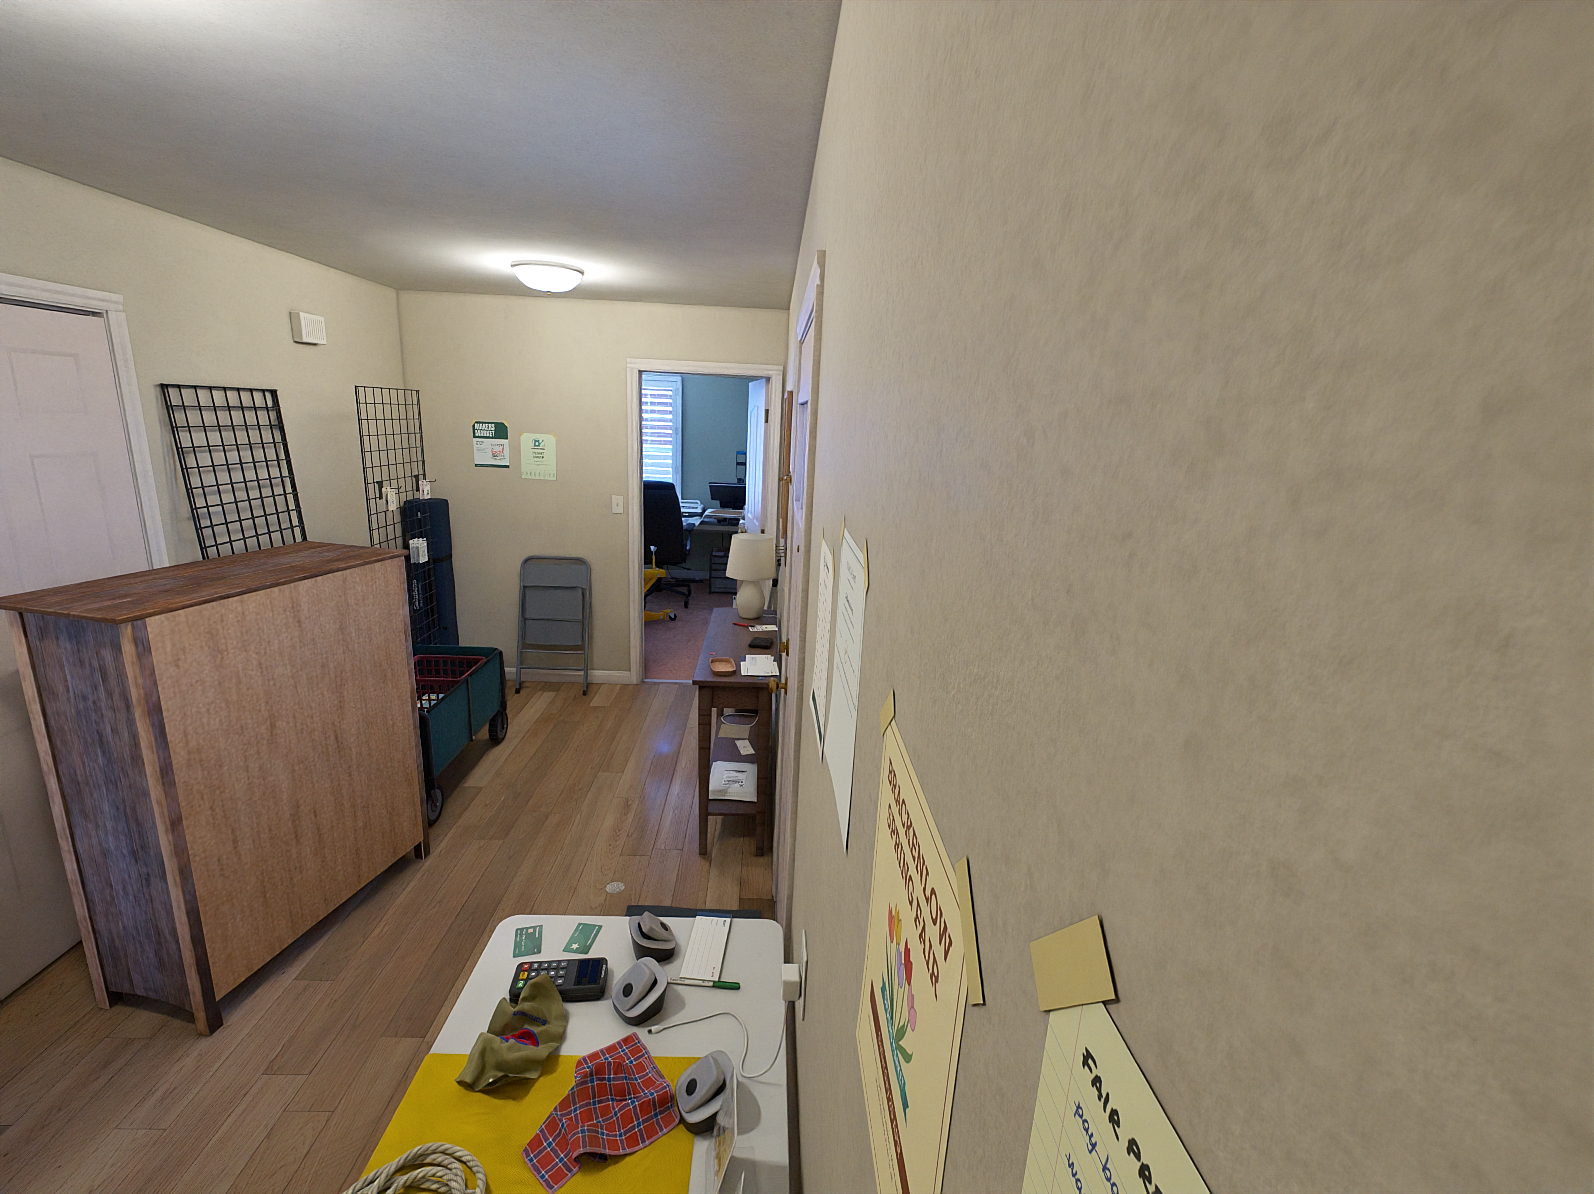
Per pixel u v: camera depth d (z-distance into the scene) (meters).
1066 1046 0.190
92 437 2.345
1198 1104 0.135
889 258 0.542
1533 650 0.079
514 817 3.205
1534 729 0.079
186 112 1.648
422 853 2.870
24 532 2.141
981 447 0.288
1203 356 0.142
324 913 2.411
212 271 2.817
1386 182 0.100
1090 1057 0.177
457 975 2.309
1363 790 0.101
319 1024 2.106
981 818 0.271
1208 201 0.142
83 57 1.394
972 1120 0.269
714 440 7.619
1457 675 0.088
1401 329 0.097
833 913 0.761
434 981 2.281
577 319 4.258
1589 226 0.075
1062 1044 0.193
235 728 2.036
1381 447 0.100
